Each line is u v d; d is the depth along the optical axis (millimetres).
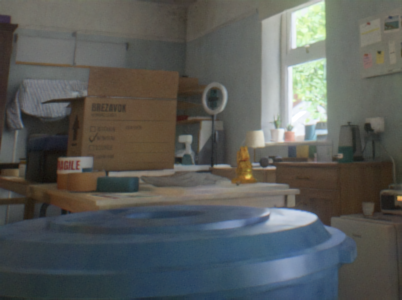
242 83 5410
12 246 756
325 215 3376
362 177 3405
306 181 3566
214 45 6048
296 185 3653
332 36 4285
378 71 3788
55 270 698
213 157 4988
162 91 2312
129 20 6426
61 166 1877
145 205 1464
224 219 867
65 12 6082
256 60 5234
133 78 2252
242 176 1778
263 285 723
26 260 724
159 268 698
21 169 3076
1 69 5110
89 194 1607
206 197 1529
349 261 859
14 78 5697
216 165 4998
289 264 755
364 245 2900
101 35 6230
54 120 5509
